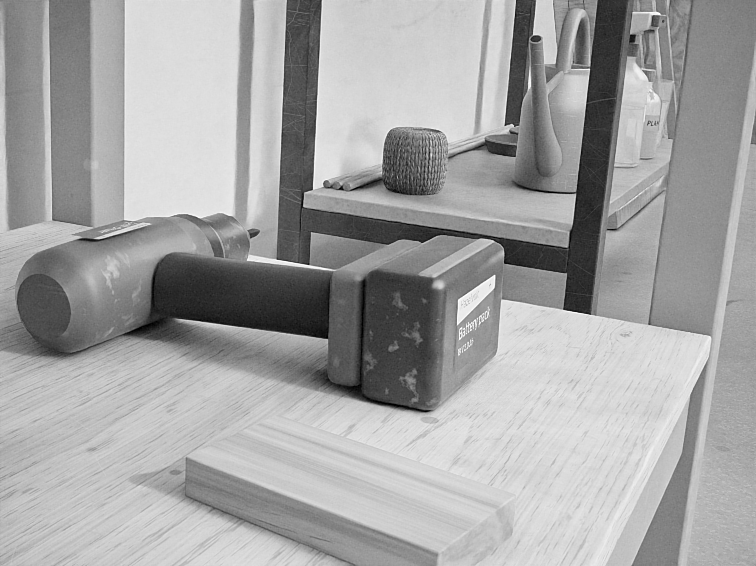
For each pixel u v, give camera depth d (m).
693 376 0.645
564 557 0.420
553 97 1.310
